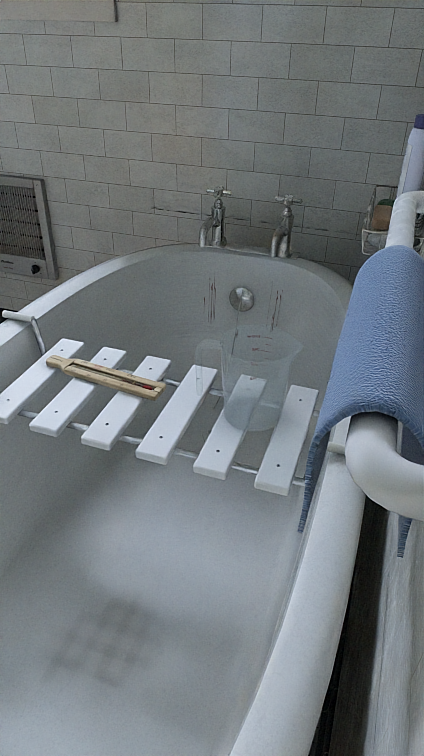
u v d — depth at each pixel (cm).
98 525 118.4
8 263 195.7
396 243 61.2
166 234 171.7
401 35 124.3
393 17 122.9
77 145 165.0
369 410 34.7
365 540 105.7
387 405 34.5
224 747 80.6
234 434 90.0
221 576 108.3
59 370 106.2
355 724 62.3
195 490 127.4
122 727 85.3
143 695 89.4
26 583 106.0
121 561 111.0
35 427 91.2
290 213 133.9
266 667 54.2
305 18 128.5
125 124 156.7
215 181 157.3
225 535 116.7
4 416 92.9
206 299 148.8
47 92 158.9
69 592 104.8
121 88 151.4
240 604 103.0
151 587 106.2
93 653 95.1
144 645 96.4
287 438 89.4
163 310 147.6
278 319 144.4
